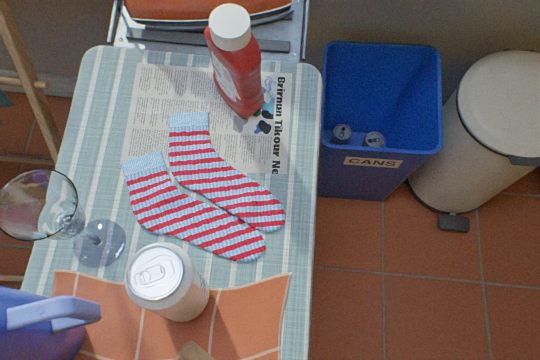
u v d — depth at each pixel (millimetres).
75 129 687
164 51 751
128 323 595
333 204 1579
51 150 1017
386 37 1282
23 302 442
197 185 654
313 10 1205
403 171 1285
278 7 745
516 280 1500
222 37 546
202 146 673
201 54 750
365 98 1473
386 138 1655
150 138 683
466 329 1448
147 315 599
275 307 602
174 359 580
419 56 1276
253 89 641
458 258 1521
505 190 1601
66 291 608
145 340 589
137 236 634
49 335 473
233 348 585
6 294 423
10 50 862
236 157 674
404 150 1145
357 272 1502
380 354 1420
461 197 1410
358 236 1542
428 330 1445
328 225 1554
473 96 1145
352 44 1250
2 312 399
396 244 1534
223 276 616
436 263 1514
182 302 470
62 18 1332
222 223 635
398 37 1280
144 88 711
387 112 1539
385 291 1482
